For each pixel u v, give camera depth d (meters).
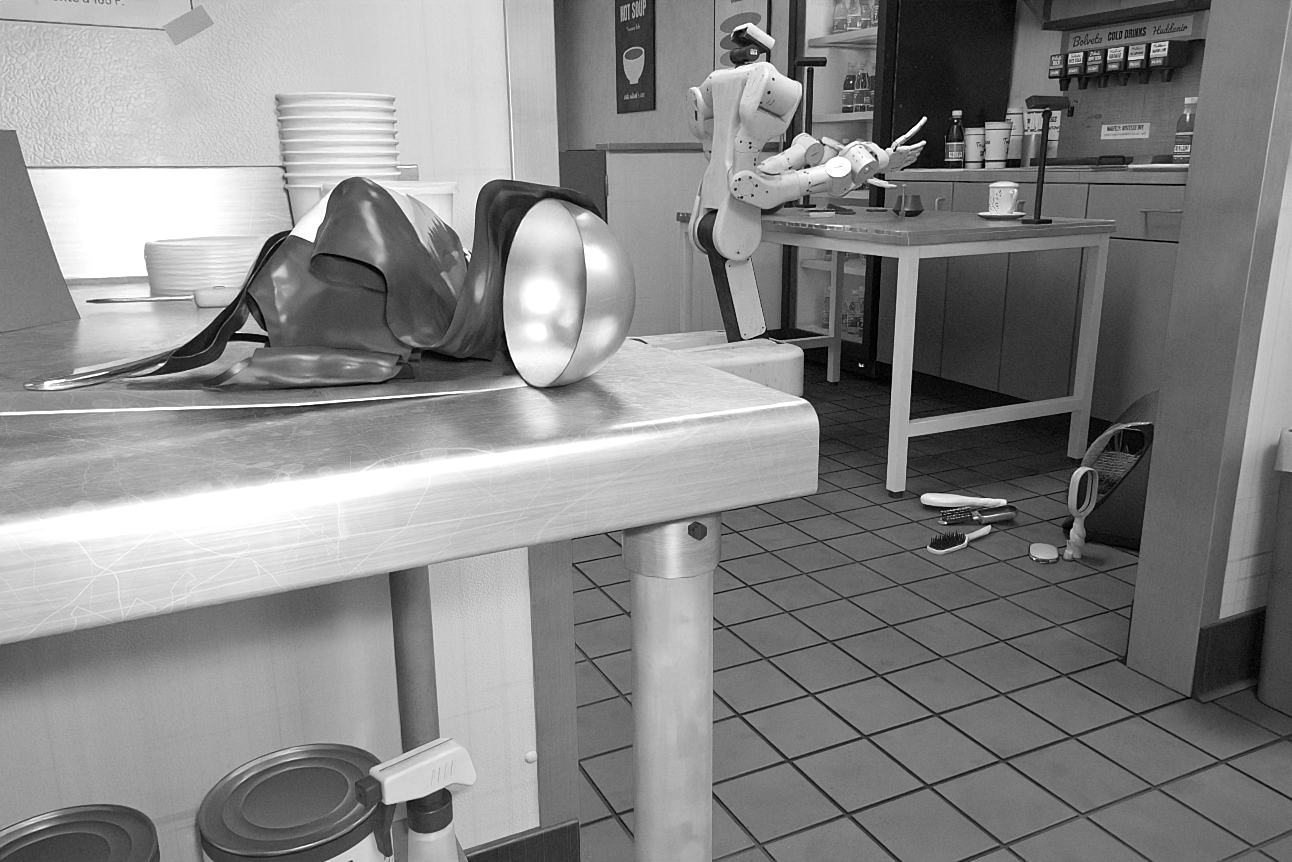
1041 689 1.888
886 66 4.057
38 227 0.684
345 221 0.460
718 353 3.128
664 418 0.417
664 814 0.502
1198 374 1.756
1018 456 3.336
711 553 0.471
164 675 1.046
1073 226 2.986
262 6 0.948
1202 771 1.647
